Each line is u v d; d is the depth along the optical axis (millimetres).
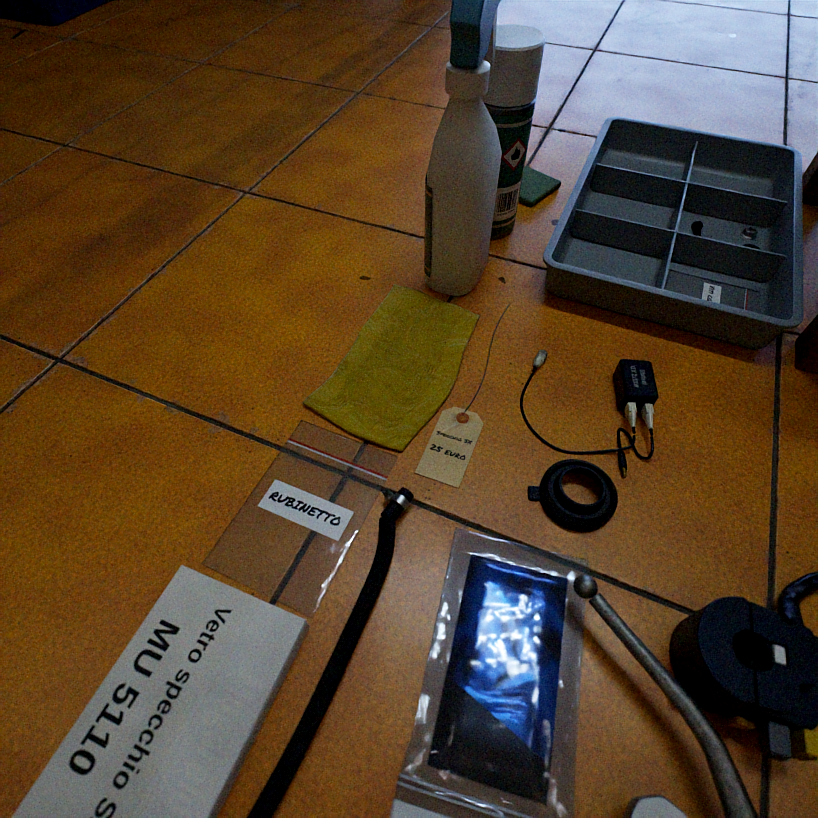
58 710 342
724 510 420
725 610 329
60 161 763
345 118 832
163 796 299
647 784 314
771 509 423
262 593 385
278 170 740
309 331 547
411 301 564
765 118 814
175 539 411
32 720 338
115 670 339
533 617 361
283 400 493
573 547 403
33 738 332
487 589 373
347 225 659
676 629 360
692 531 410
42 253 633
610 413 479
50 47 1027
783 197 635
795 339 531
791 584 375
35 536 414
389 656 358
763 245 617
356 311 565
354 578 391
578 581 348
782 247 575
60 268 615
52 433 474
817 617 370
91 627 372
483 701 331
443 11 1120
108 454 459
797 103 843
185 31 1070
